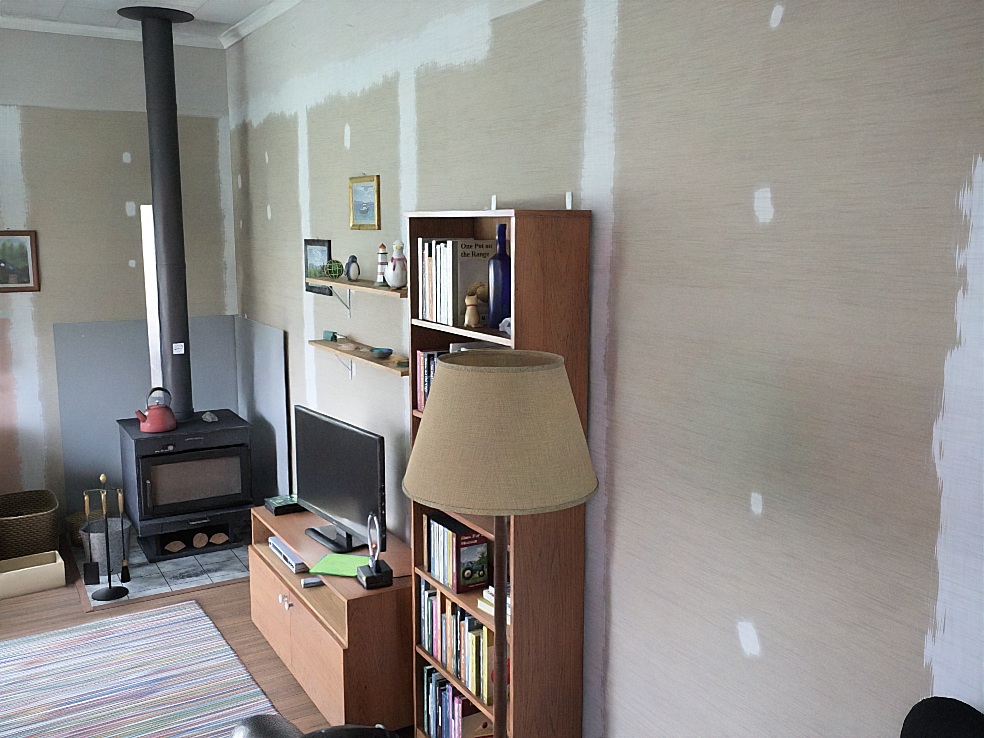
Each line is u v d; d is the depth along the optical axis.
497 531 1.884
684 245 2.195
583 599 2.654
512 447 1.700
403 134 3.492
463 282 2.749
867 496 1.802
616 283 2.433
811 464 1.915
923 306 1.666
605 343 2.495
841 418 1.840
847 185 1.786
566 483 1.734
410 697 3.275
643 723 2.482
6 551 4.832
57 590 4.626
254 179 5.238
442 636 2.976
